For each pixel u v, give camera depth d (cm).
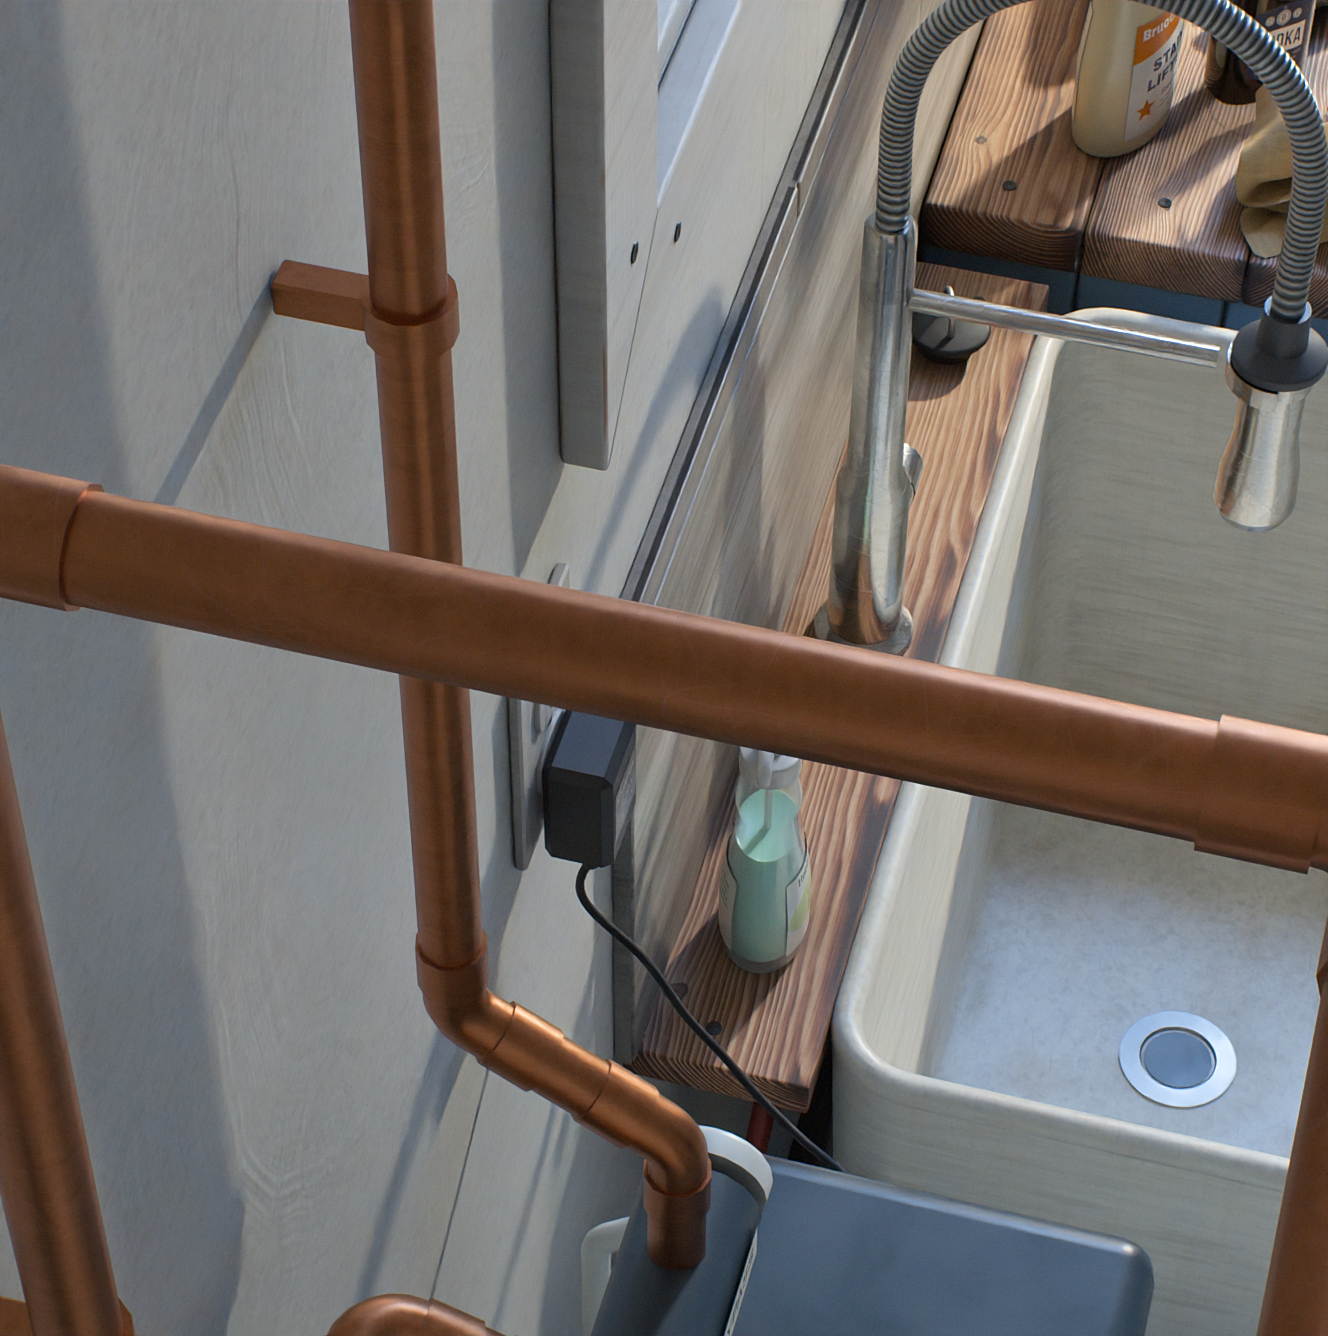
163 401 94.5
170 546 66.2
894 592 199.3
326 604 65.7
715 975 187.9
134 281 90.4
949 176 226.7
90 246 86.9
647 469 161.1
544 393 137.9
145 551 66.3
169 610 66.5
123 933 100.3
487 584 65.6
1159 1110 222.3
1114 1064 224.6
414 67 93.5
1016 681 64.4
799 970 188.2
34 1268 86.1
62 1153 82.8
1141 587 235.6
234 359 99.6
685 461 166.3
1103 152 227.2
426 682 111.2
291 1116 122.6
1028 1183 186.1
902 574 199.1
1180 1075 224.0
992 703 63.7
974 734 63.6
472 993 123.2
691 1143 127.1
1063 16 237.2
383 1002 132.4
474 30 117.2
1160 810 63.2
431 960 122.0
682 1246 130.9
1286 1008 227.5
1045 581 235.0
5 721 87.8
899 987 200.5
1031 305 221.7
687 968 188.2
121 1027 101.9
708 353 170.0
